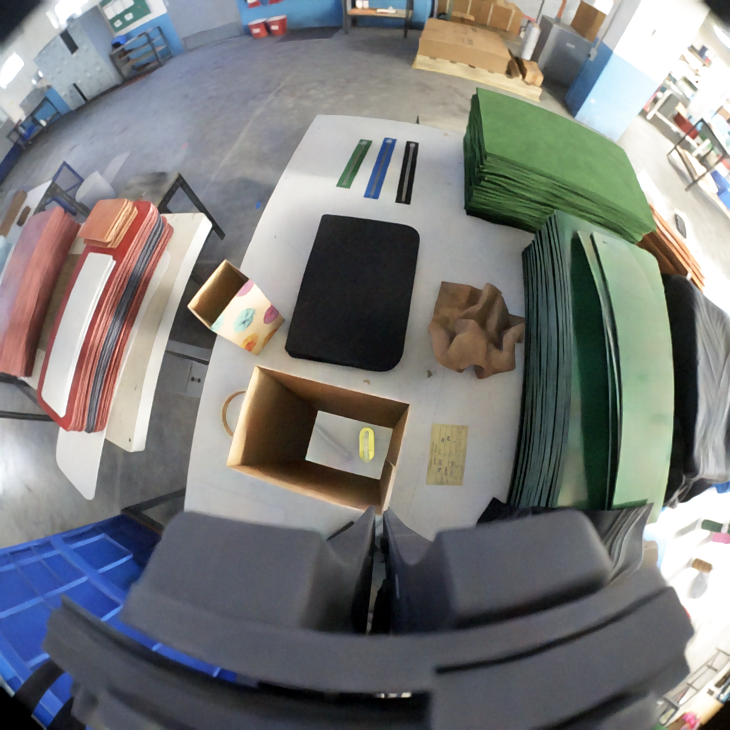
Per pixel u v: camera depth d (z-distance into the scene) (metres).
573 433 0.313
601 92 1.250
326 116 0.589
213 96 1.697
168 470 1.146
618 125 1.465
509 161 0.363
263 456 0.168
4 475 1.046
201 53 2.046
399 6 1.679
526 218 0.483
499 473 0.437
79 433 0.437
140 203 0.429
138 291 0.471
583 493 0.297
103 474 1.124
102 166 1.597
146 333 0.481
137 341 0.478
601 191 0.354
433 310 0.486
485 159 0.374
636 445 0.267
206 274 1.326
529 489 0.362
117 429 0.445
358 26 2.022
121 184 1.511
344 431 0.451
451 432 0.449
